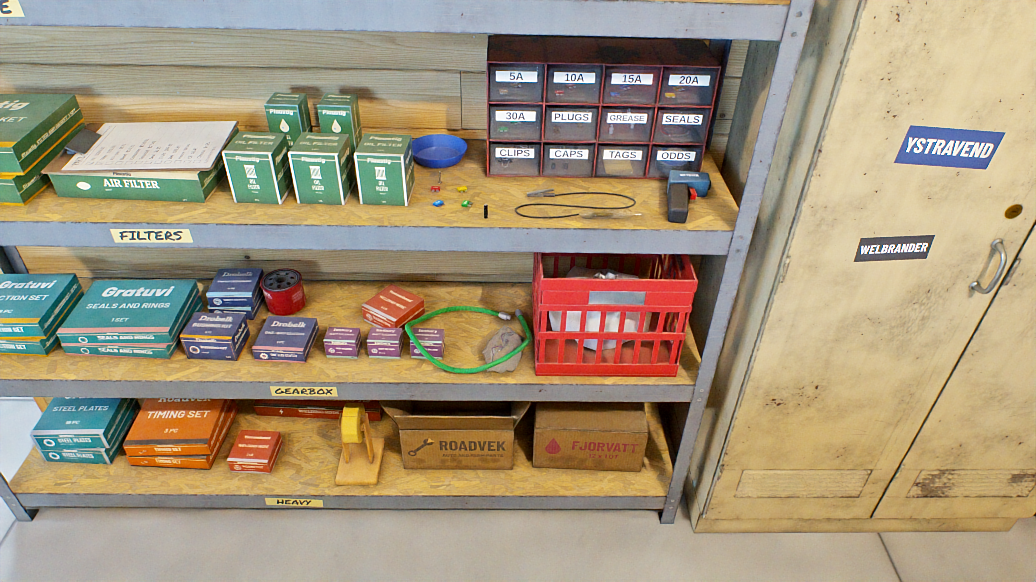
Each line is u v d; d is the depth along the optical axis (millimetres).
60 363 1595
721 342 1511
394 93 1567
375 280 1881
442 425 1769
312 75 1538
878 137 1159
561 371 1598
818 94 1172
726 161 1657
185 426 1870
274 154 1324
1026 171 1202
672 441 2150
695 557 1844
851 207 1242
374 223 1327
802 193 1241
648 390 1602
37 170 1374
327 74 1537
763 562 1837
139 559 1793
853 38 1061
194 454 1850
